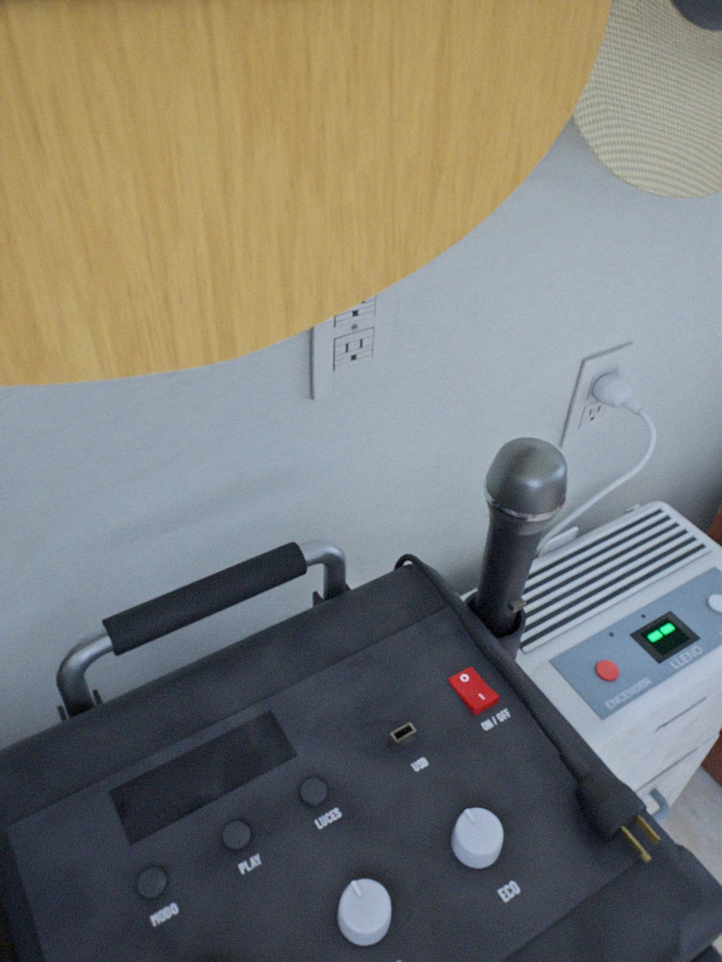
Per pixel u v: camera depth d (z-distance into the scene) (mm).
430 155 318
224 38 251
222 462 612
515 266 655
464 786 476
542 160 599
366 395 653
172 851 442
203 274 294
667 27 517
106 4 229
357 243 323
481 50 303
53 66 230
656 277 773
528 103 329
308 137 285
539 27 311
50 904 420
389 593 585
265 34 257
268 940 411
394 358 644
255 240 297
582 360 792
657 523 902
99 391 514
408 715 510
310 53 269
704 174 588
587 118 504
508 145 336
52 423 510
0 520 534
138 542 615
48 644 630
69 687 506
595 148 513
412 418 703
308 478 677
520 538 535
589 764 490
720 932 435
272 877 434
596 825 448
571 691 737
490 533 553
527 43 313
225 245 292
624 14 499
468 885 435
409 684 526
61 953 403
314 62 271
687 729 868
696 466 1103
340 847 447
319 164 294
